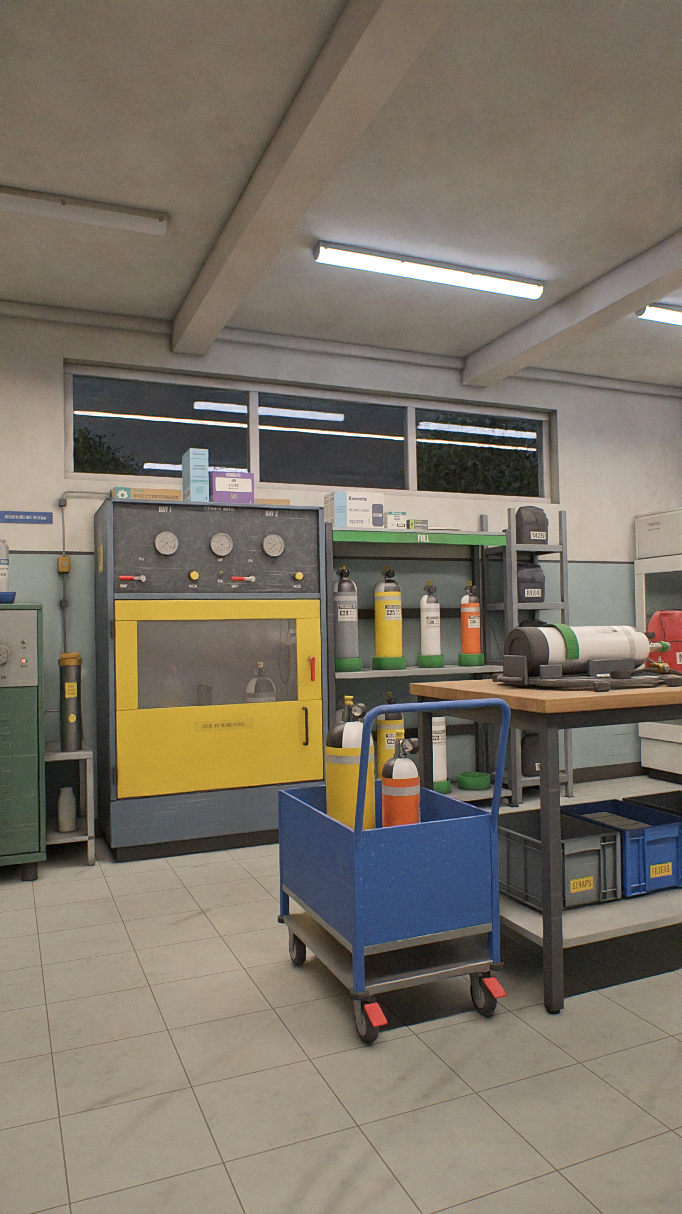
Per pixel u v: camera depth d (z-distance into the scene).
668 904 2.494
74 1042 2.105
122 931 2.896
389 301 4.212
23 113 2.603
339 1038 2.108
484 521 5.175
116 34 2.263
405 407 5.152
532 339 4.476
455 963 2.202
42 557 4.169
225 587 3.987
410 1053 2.025
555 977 2.210
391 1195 1.509
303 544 4.152
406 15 2.009
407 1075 1.924
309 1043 2.085
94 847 3.733
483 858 2.214
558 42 2.328
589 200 3.224
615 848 2.536
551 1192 1.506
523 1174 1.559
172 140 2.775
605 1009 2.233
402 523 4.569
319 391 4.893
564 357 5.147
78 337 4.268
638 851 2.576
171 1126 1.737
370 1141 1.674
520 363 4.763
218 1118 1.764
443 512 5.102
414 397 5.123
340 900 2.153
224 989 2.411
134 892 3.332
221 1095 1.853
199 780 3.889
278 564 4.097
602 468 5.607
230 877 3.516
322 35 2.287
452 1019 2.198
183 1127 1.733
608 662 2.635
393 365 4.994
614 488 5.643
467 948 2.304
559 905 2.221
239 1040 2.106
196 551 3.936
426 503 5.057
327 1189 1.530
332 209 3.266
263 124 2.697
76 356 4.262
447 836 2.172
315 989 2.401
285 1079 1.917
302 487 4.833
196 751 3.887
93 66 2.392
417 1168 1.585
